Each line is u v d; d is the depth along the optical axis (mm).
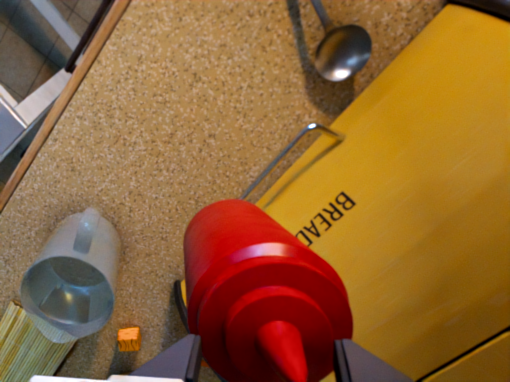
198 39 526
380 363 147
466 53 428
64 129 601
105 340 760
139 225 648
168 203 624
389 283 461
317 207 504
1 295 755
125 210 641
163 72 548
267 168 526
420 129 442
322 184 506
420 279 448
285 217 533
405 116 455
